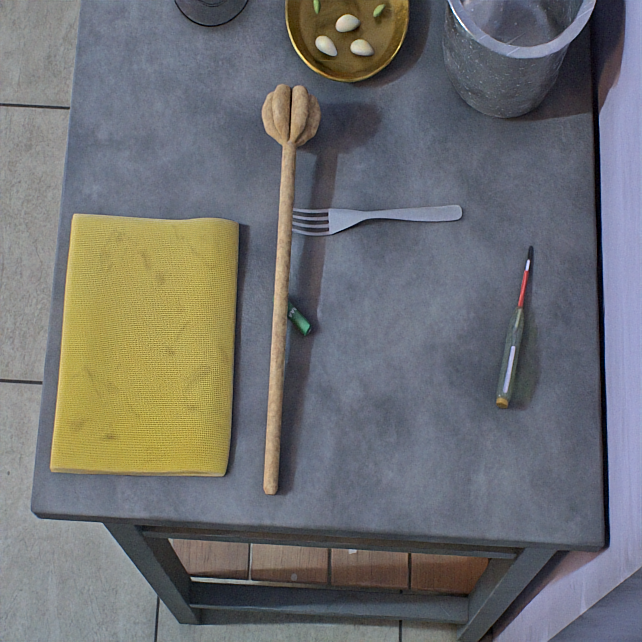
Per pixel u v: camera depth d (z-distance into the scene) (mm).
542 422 1071
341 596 1667
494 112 1130
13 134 2032
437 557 1662
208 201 1129
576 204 1126
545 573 1373
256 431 1070
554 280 1106
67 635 1813
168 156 1141
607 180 1111
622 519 1007
